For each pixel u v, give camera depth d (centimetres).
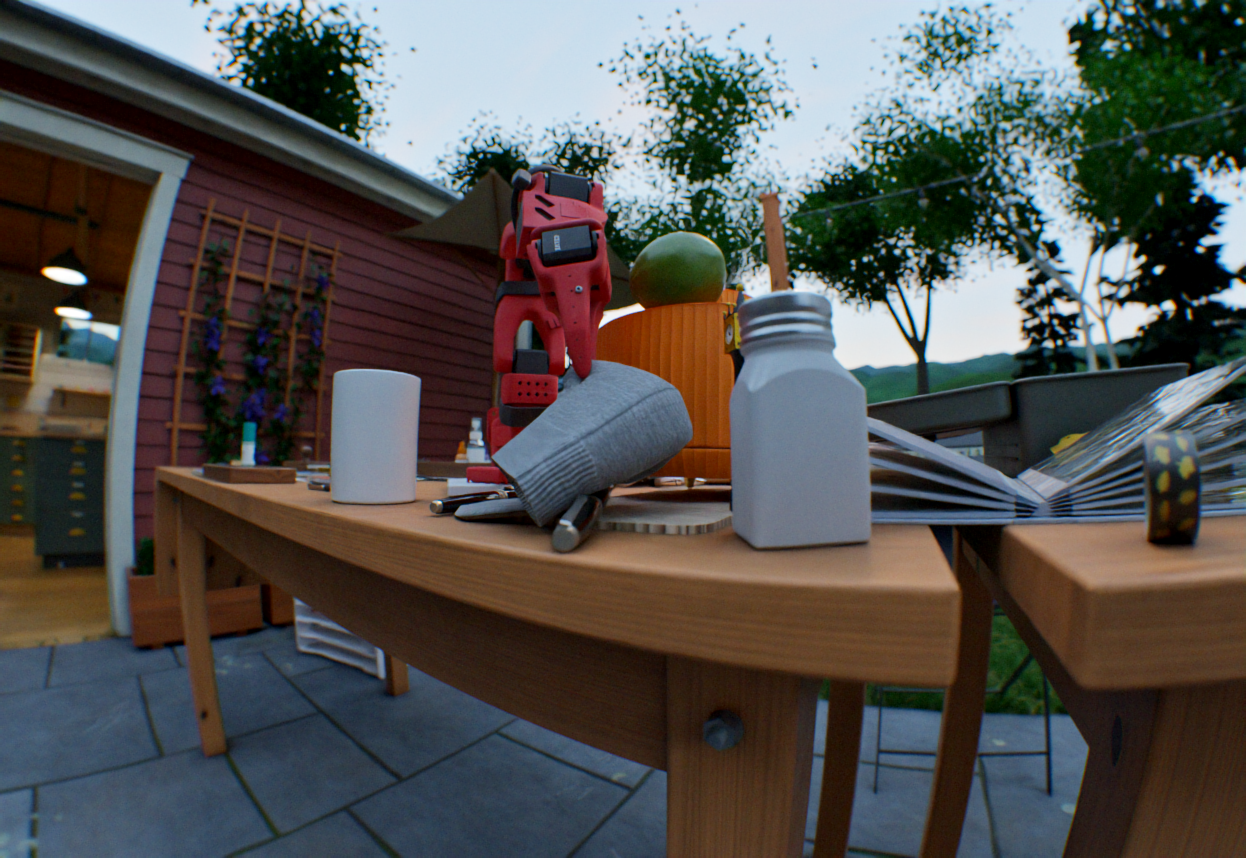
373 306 248.7
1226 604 5.8
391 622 30.7
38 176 223.5
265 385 193.2
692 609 12.9
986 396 34.0
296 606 150.7
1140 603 7.0
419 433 272.4
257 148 184.6
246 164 181.3
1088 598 7.8
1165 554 8.2
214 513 63.8
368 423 31.5
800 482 15.7
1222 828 6.3
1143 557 8.5
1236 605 5.7
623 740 19.9
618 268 277.6
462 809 79.5
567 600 15.3
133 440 138.6
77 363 308.5
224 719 94.2
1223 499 11.8
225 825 58.2
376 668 141.2
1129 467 13.3
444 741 105.5
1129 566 8.1
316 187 215.7
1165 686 6.4
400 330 264.4
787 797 15.1
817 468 15.8
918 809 71.2
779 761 15.4
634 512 25.5
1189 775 7.6
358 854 61.3
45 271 189.3
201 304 166.8
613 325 33.9
